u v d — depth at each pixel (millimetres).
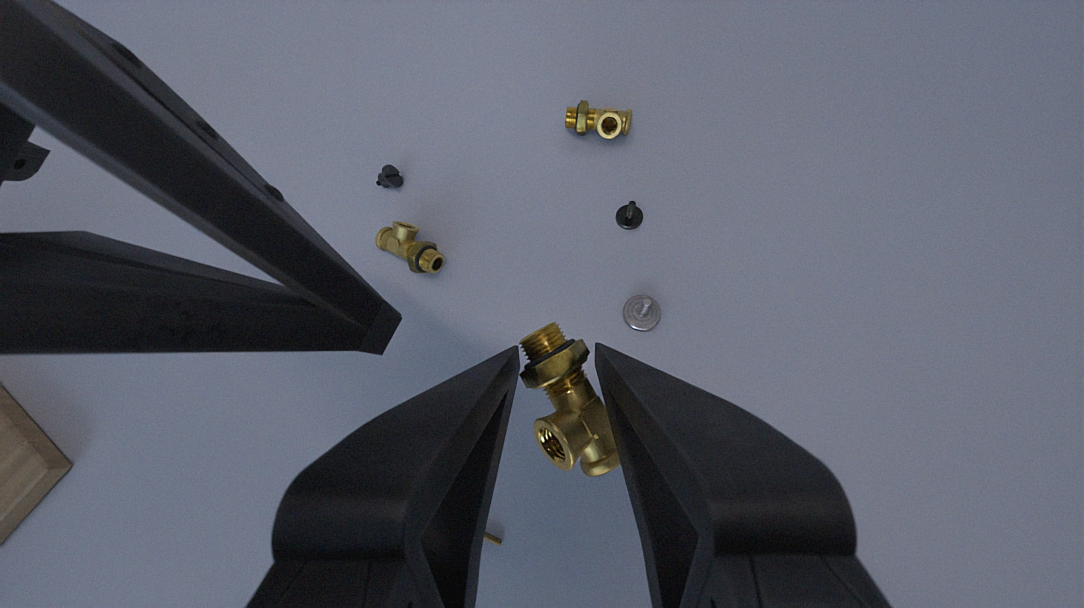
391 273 254
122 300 51
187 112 69
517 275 244
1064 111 245
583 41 312
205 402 236
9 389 253
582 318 230
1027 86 254
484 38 326
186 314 56
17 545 217
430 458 57
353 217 274
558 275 241
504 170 275
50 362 257
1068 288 208
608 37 311
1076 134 238
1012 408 191
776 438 58
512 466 205
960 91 258
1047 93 251
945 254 221
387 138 297
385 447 60
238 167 67
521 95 298
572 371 114
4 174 65
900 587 171
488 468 90
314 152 300
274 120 317
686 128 271
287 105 322
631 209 235
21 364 259
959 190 233
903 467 187
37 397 249
